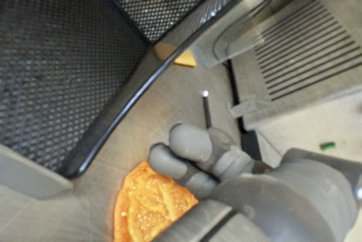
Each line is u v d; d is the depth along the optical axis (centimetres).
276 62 39.6
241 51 48.6
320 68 32.7
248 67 44.4
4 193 9.1
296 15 41.7
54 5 14.9
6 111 10.1
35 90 11.6
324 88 30.8
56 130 11.7
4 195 9.0
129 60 19.6
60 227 10.3
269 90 37.7
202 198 11.3
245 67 45.1
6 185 9.0
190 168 11.5
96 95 15.1
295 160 6.4
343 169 6.0
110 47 18.1
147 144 17.6
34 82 11.7
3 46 11.1
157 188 15.1
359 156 46.3
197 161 10.5
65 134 12.1
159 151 11.2
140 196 13.8
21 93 10.9
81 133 12.9
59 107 12.5
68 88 13.3
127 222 12.6
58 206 10.6
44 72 12.4
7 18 11.8
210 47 45.3
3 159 6.8
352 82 28.4
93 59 16.0
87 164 8.6
